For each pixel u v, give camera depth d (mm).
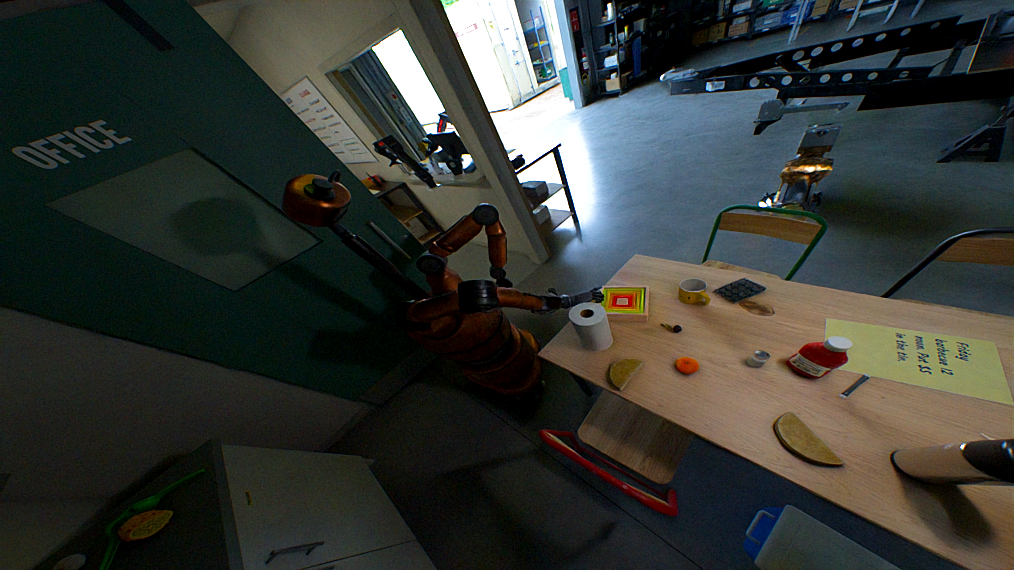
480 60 7420
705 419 769
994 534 512
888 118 2633
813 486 621
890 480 595
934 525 538
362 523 1148
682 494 1189
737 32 6107
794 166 1865
